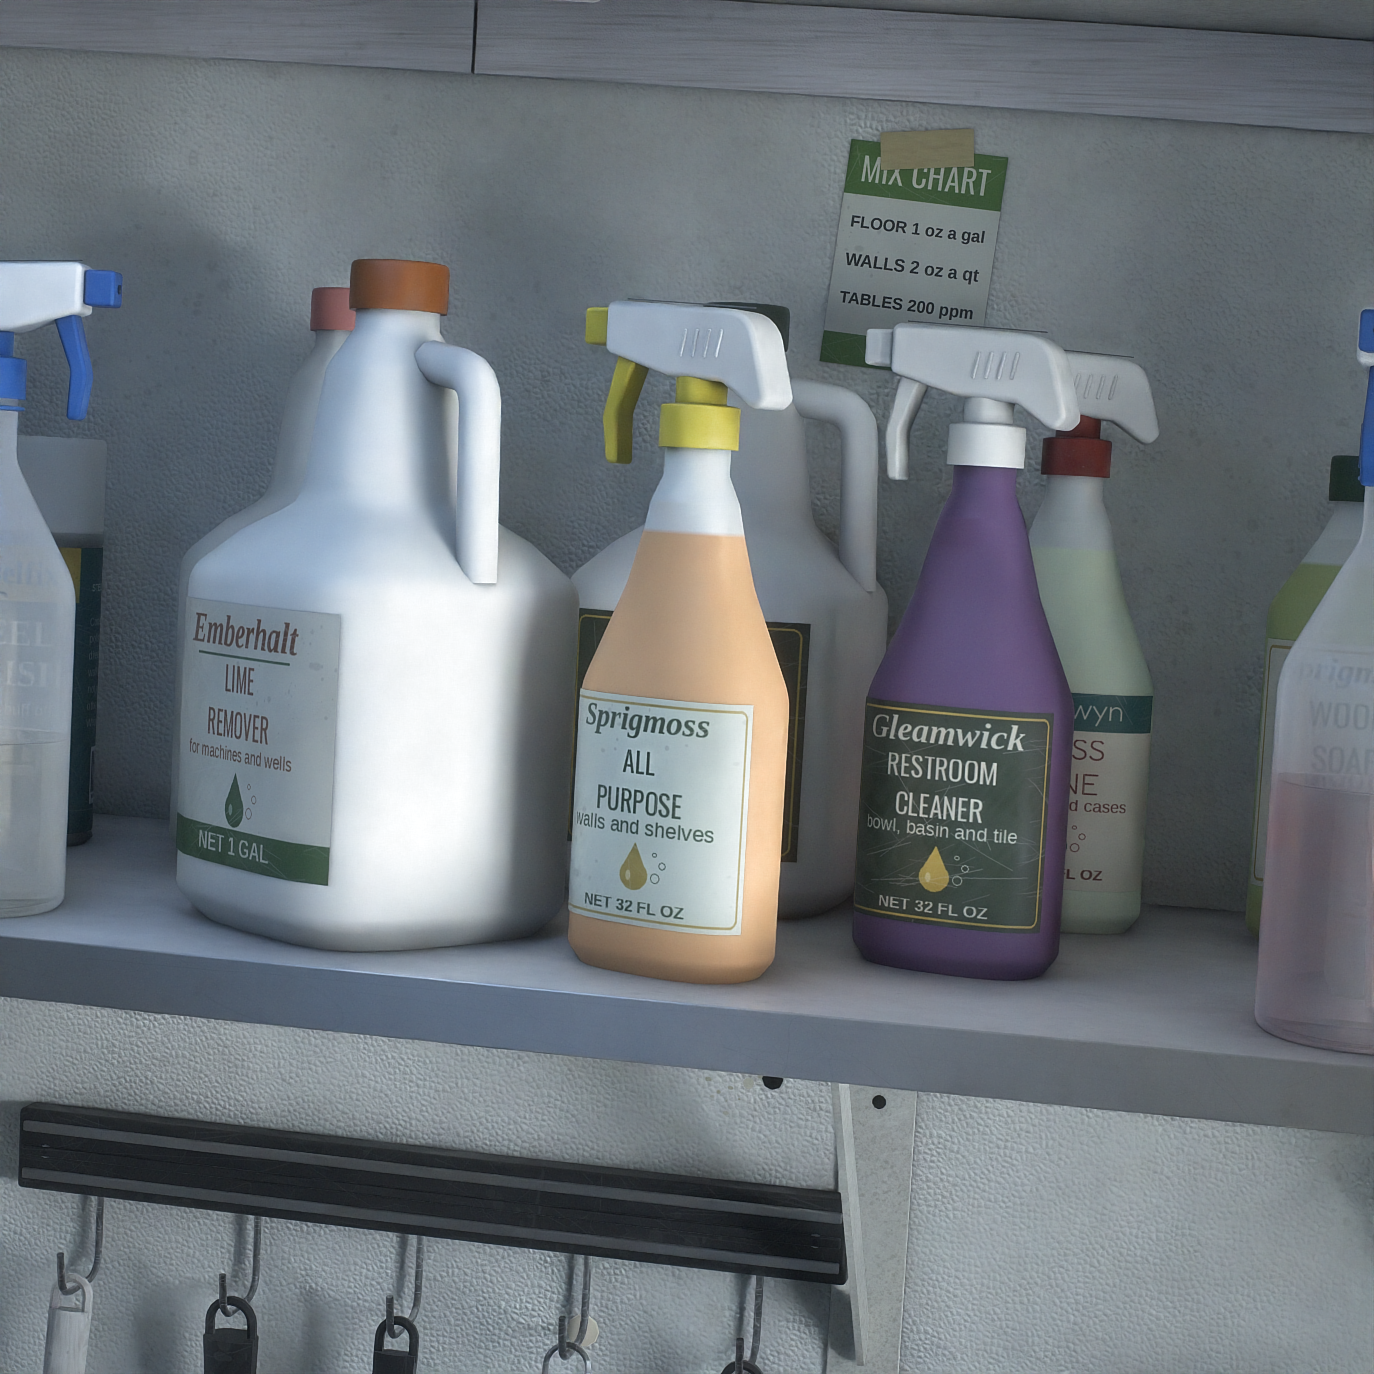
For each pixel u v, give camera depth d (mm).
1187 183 1378
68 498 1369
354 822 1114
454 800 1138
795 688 1262
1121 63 1375
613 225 1444
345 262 1477
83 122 1505
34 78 1510
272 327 1489
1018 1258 1431
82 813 1395
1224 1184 1405
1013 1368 1435
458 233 1463
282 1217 1498
